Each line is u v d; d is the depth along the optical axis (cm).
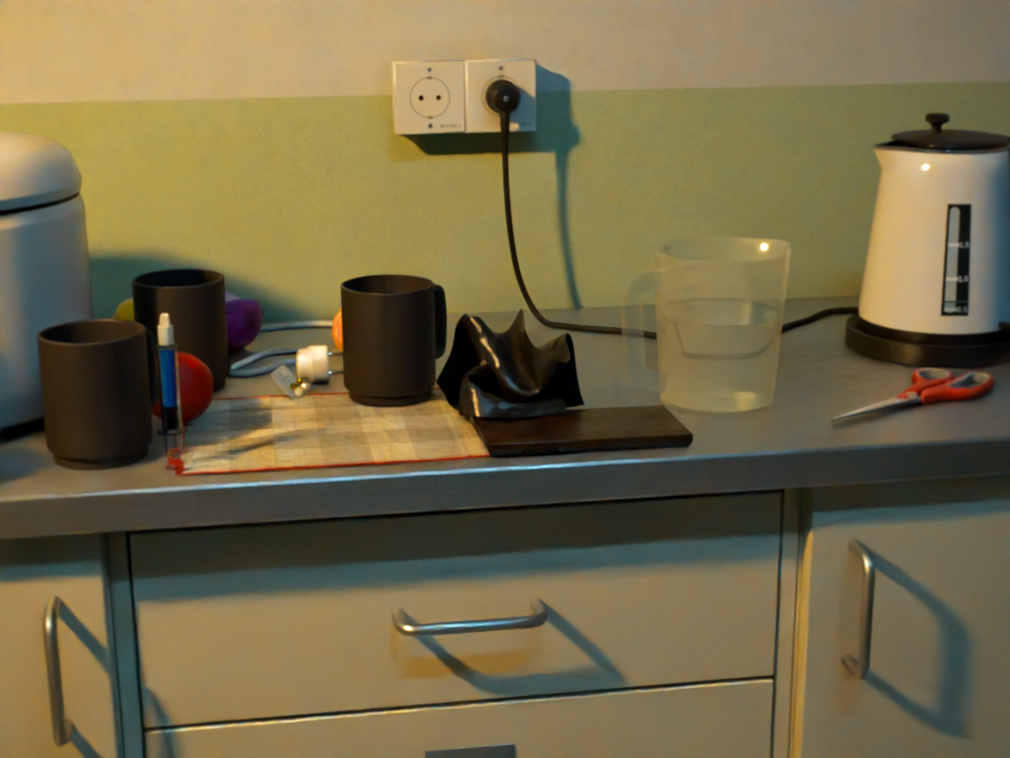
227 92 166.8
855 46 176.8
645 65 173.4
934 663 138.6
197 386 134.0
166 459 126.8
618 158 175.7
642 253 179.1
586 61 172.2
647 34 172.5
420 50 168.9
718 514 133.2
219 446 129.5
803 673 136.9
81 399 122.1
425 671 132.6
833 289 184.2
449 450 128.3
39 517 119.1
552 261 177.6
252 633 129.1
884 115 179.5
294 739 132.3
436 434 132.5
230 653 129.3
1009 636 139.1
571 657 134.5
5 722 125.7
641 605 134.3
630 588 133.7
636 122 174.9
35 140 135.5
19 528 119.1
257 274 172.5
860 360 155.4
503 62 166.6
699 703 137.8
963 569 136.5
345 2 166.3
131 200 168.1
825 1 174.8
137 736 130.1
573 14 170.6
